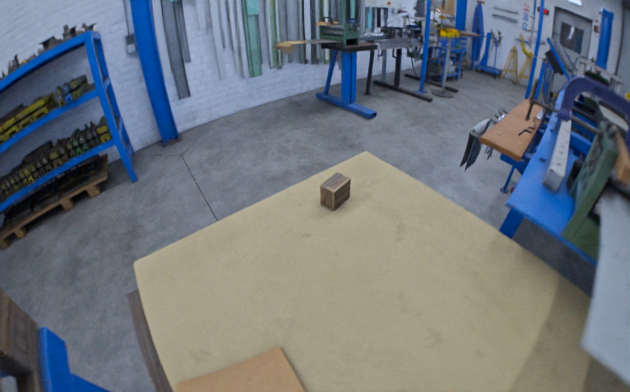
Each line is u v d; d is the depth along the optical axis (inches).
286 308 17.42
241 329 15.97
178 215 63.31
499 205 61.77
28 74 46.47
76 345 30.32
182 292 18.11
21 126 40.03
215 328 15.89
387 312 16.79
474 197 65.11
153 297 17.42
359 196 27.09
